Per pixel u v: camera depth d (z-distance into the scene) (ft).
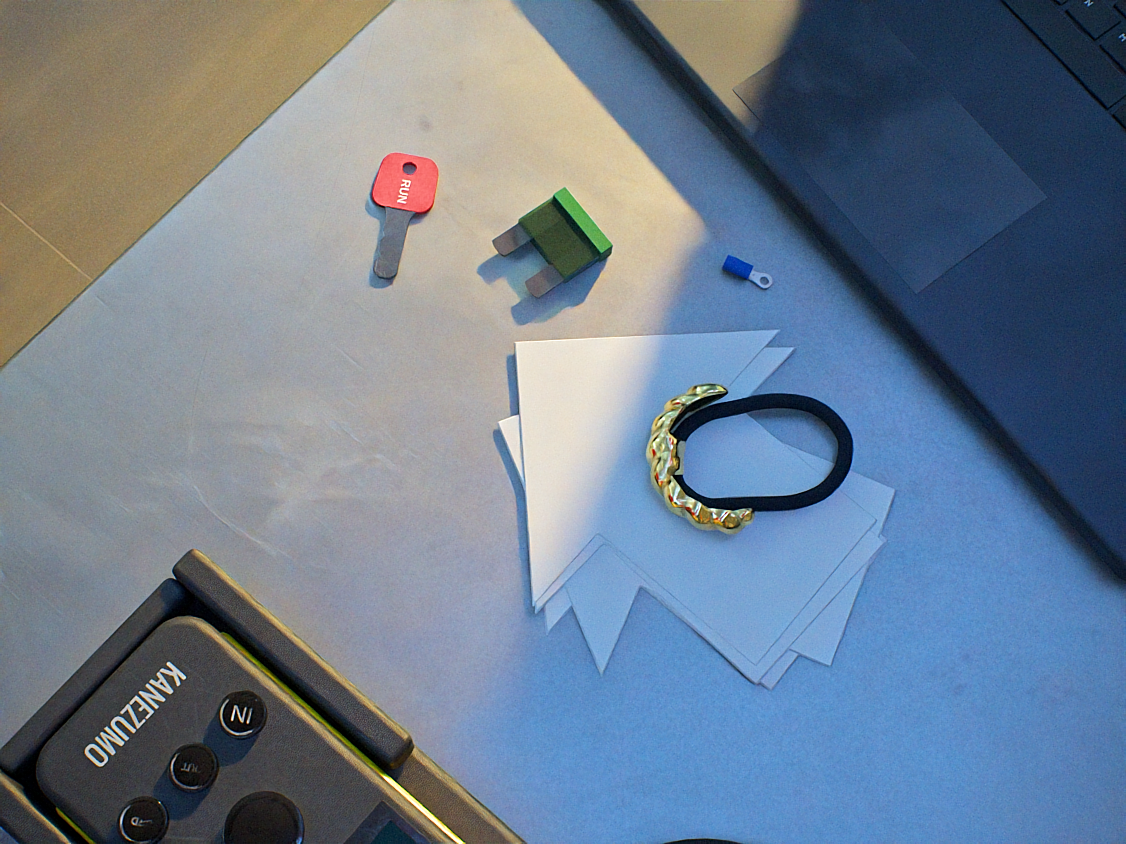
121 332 1.754
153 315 1.763
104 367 1.739
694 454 1.735
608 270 1.812
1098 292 1.784
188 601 1.592
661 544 1.700
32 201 5.256
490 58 1.894
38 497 1.687
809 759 1.643
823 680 1.671
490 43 1.901
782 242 1.836
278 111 1.856
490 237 1.817
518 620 1.673
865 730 1.656
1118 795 1.648
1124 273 1.793
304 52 5.499
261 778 1.491
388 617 1.666
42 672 1.627
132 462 1.706
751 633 1.674
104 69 5.433
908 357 1.798
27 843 1.466
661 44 1.863
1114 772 1.656
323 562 1.682
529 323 1.785
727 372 1.769
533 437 1.731
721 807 1.621
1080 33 1.891
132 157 5.330
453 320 1.781
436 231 1.816
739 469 1.733
